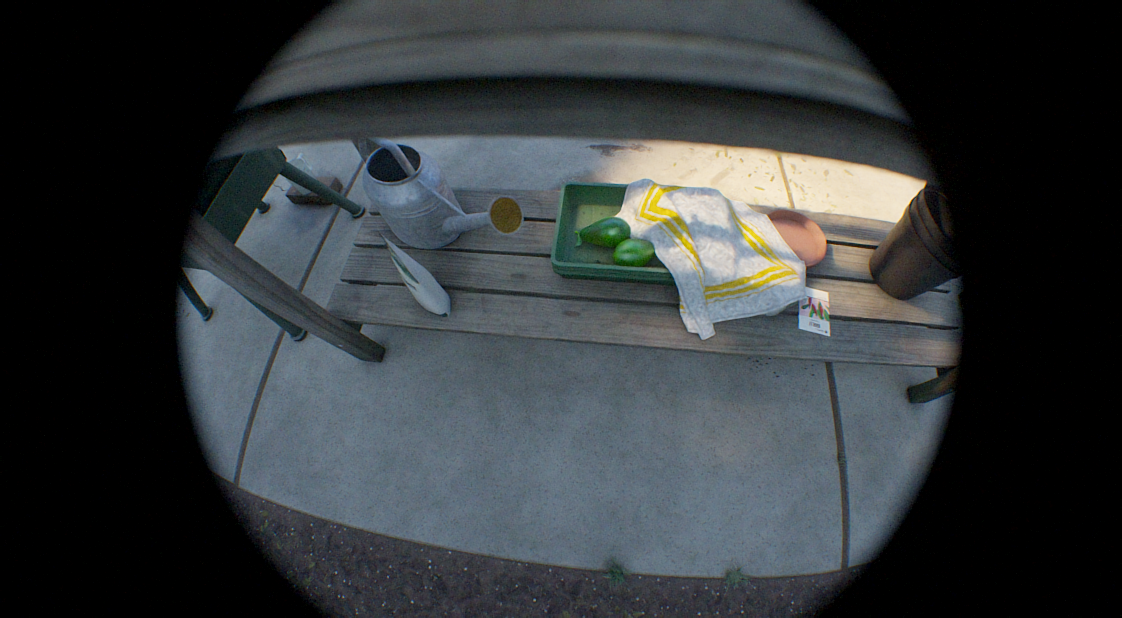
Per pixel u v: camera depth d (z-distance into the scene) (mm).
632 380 899
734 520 749
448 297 776
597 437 843
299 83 165
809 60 135
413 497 796
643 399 877
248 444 850
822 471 779
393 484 809
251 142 251
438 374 925
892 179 1182
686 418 853
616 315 759
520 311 772
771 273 697
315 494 798
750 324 738
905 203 1129
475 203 912
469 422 869
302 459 835
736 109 202
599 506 777
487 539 754
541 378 910
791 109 195
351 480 813
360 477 816
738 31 130
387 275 827
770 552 713
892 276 710
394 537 760
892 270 703
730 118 208
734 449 816
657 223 744
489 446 843
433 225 781
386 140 642
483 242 856
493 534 758
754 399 864
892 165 214
